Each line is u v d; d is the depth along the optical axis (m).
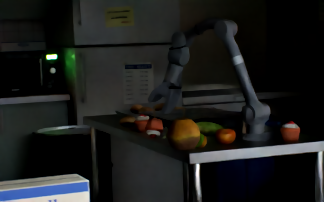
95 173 3.967
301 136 3.011
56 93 5.256
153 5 5.221
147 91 5.246
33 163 5.149
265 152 2.794
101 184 4.647
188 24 6.116
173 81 3.190
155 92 3.217
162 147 2.925
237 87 6.310
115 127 3.479
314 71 5.783
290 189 5.846
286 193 5.838
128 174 5.237
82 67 5.012
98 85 5.118
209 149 2.757
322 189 2.923
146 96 5.246
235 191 5.015
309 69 5.846
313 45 5.775
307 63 5.867
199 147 2.769
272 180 5.146
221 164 5.022
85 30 5.061
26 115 5.110
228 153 2.740
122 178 5.223
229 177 5.012
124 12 5.150
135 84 5.212
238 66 2.982
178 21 5.295
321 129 5.740
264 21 6.359
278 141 2.899
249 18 6.308
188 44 3.167
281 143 2.847
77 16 5.036
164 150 2.907
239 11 6.271
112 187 5.202
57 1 5.384
